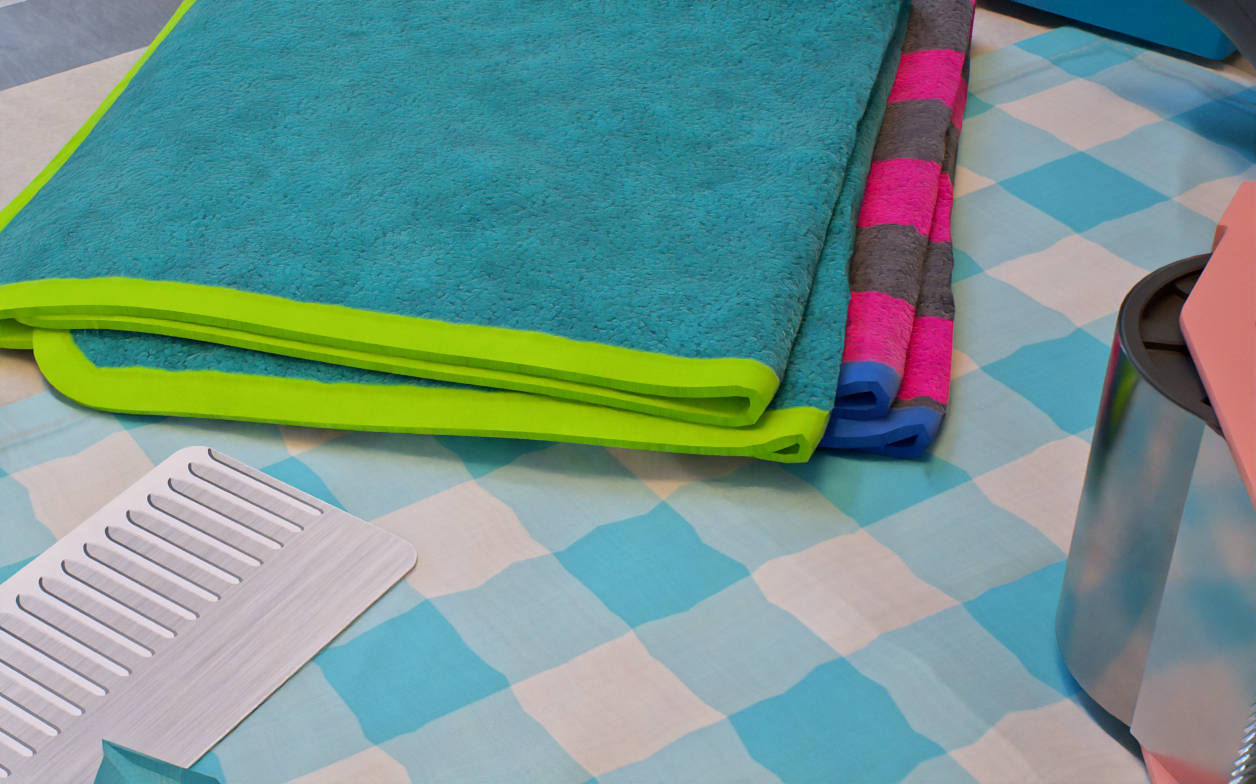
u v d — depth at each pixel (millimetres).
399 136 418
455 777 304
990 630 319
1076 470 348
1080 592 297
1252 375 266
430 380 365
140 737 315
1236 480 260
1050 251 399
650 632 325
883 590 327
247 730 315
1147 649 287
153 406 376
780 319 357
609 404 353
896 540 337
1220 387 265
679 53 438
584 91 429
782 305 360
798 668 315
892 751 301
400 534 348
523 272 373
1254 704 260
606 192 394
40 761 313
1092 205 411
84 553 350
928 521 340
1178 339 278
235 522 353
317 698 319
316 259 385
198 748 312
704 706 311
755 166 398
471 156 406
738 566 335
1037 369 370
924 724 303
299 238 391
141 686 324
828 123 404
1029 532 336
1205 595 271
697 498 348
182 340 381
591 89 429
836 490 348
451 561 342
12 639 334
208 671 325
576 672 319
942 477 349
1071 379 367
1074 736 300
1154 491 275
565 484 355
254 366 375
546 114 422
